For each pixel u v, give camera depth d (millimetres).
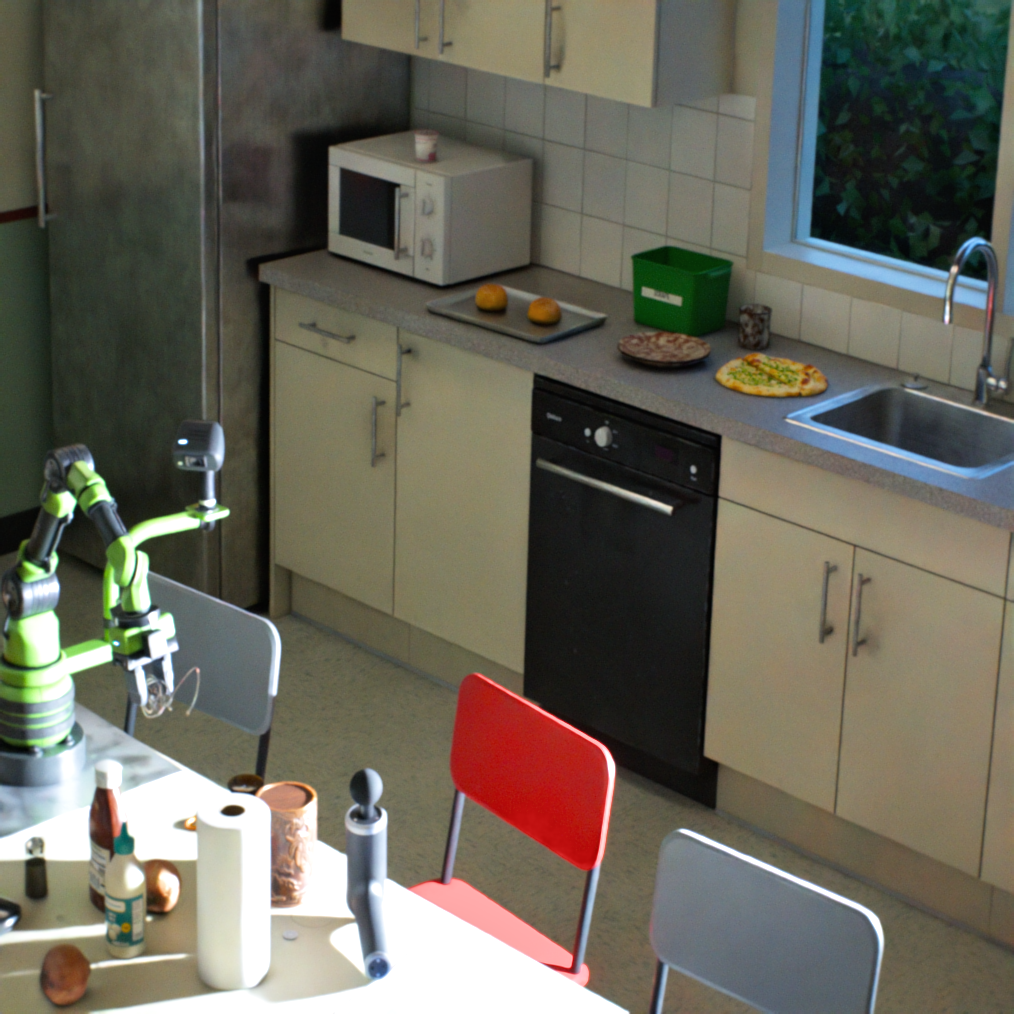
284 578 6820
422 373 6195
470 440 6115
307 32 6507
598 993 5067
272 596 6809
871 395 5659
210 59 6271
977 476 5128
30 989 3483
